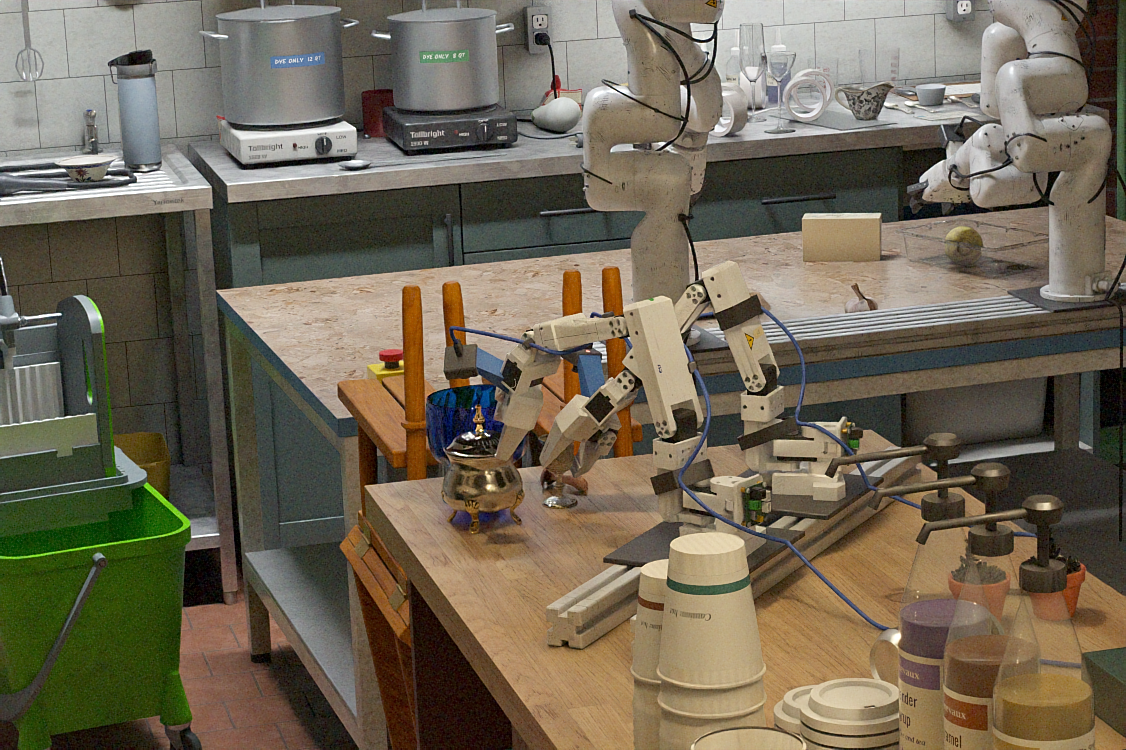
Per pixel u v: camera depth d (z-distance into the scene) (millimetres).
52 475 5142
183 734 4993
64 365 5367
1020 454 6358
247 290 5385
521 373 3011
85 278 6294
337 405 4463
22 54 6098
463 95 5984
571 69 6477
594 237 5946
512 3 6407
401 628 3513
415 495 3314
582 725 2547
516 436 3060
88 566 4840
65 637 4806
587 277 5367
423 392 3470
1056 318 4726
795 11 6586
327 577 5299
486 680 2769
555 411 3654
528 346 2989
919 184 5238
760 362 3105
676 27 4657
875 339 4636
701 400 4565
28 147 6198
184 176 5822
